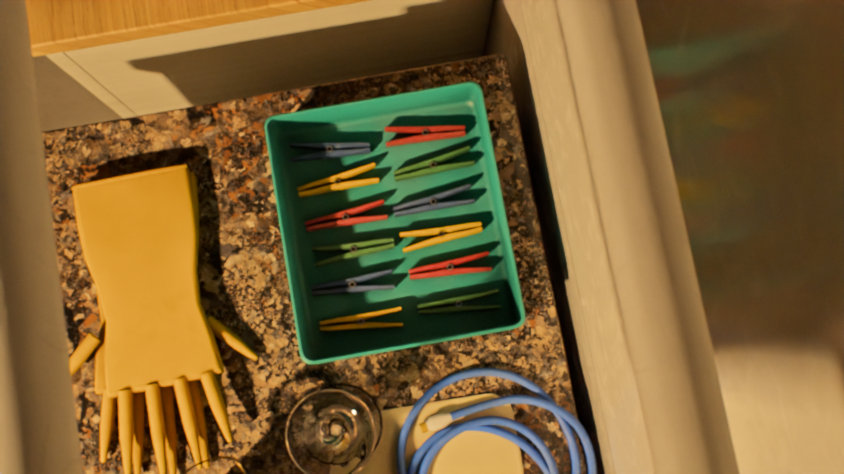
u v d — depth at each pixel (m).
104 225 0.762
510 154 0.794
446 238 0.770
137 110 1.044
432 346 0.771
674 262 0.107
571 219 0.713
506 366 0.768
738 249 0.372
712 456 0.103
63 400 0.107
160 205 0.767
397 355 0.770
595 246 0.643
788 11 0.293
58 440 0.105
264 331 0.772
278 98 0.801
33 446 0.104
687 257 0.108
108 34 0.821
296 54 0.955
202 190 0.789
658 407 0.106
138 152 0.794
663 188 0.108
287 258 0.731
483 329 0.768
